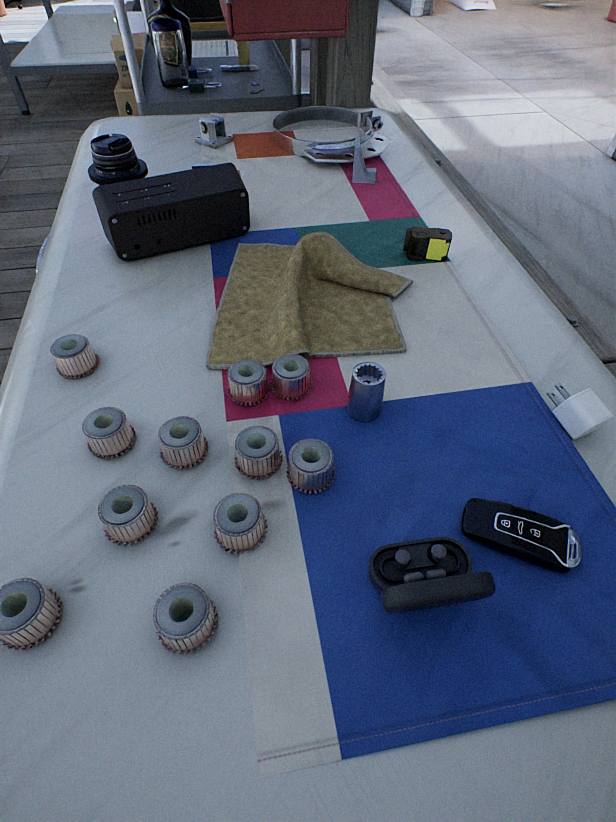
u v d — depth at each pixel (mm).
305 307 521
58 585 325
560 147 2384
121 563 336
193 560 339
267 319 504
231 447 404
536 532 341
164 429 381
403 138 857
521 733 276
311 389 449
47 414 424
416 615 317
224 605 319
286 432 416
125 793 255
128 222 542
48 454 396
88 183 715
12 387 448
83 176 731
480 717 280
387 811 252
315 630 310
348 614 317
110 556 340
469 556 332
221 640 305
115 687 287
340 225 645
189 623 286
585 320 1269
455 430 418
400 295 544
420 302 536
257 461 366
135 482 380
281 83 1433
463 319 517
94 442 379
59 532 350
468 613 318
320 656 300
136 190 552
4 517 358
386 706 283
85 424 382
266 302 527
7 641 292
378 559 335
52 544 344
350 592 326
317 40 1188
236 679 291
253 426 386
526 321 525
